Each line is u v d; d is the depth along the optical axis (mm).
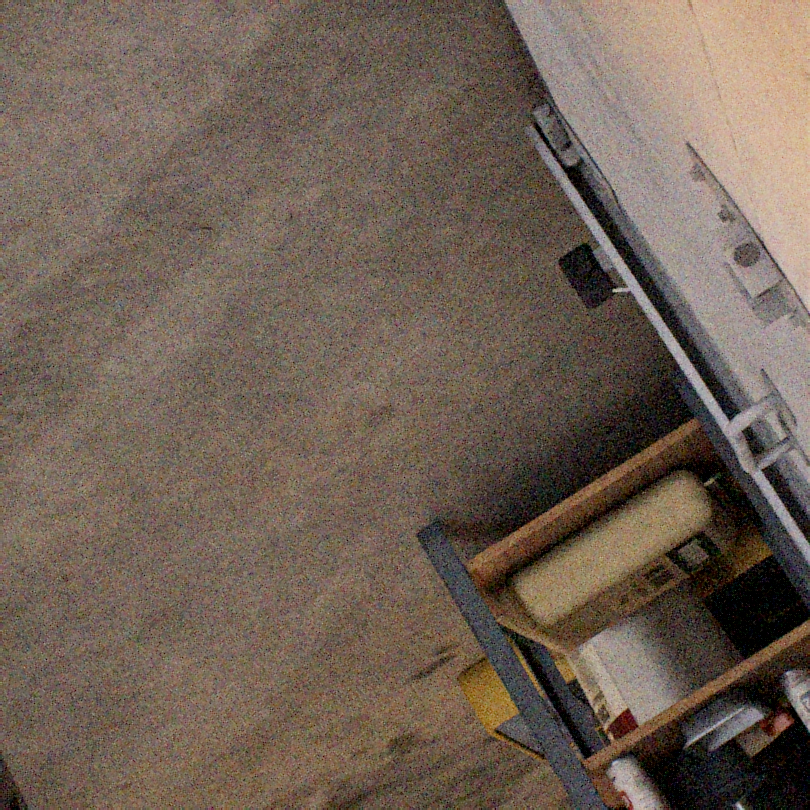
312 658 3649
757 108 941
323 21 1983
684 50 1054
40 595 2808
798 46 754
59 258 2105
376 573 3434
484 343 2847
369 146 2233
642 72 1293
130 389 2430
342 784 4522
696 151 1280
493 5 2114
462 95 2240
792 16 730
